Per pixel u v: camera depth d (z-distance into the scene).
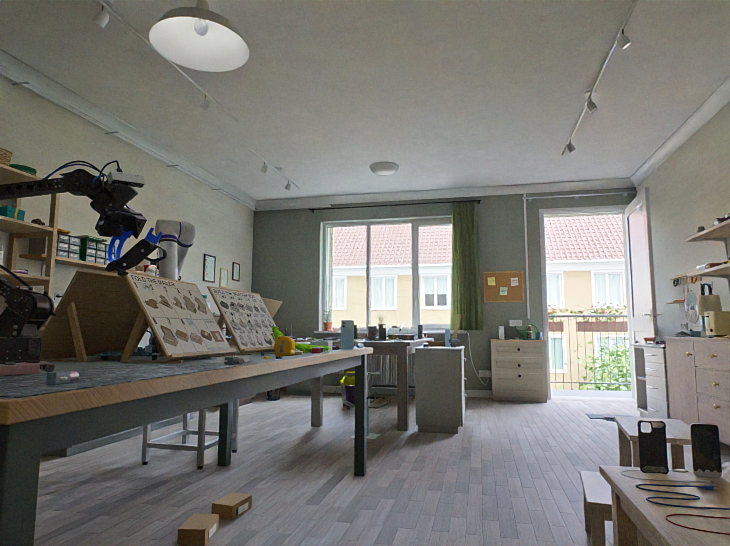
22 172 3.168
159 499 2.443
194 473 2.889
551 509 2.326
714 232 3.747
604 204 6.206
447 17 2.997
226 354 1.829
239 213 6.859
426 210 6.711
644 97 4.008
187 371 1.163
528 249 6.353
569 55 3.403
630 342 6.280
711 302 3.659
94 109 4.198
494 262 6.431
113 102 4.131
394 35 3.181
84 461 3.144
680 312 4.878
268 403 5.686
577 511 2.301
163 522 2.151
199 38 2.208
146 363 1.471
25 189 1.325
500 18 3.004
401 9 2.924
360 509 2.316
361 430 2.872
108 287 1.652
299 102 4.119
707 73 3.633
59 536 2.001
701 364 3.446
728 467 3.061
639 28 3.098
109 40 3.248
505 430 4.181
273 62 3.506
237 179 6.223
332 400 5.948
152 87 3.874
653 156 5.298
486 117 4.394
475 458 3.255
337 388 6.700
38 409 0.724
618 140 4.910
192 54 2.248
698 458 1.439
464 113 4.315
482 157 5.404
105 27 3.108
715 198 4.114
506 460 3.207
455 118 4.417
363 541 1.964
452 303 6.401
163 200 5.198
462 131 4.703
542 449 3.511
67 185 1.333
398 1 2.853
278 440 3.768
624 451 2.047
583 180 6.204
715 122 4.085
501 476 2.853
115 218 1.275
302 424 4.415
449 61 3.485
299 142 4.993
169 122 4.525
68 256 3.775
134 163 4.768
